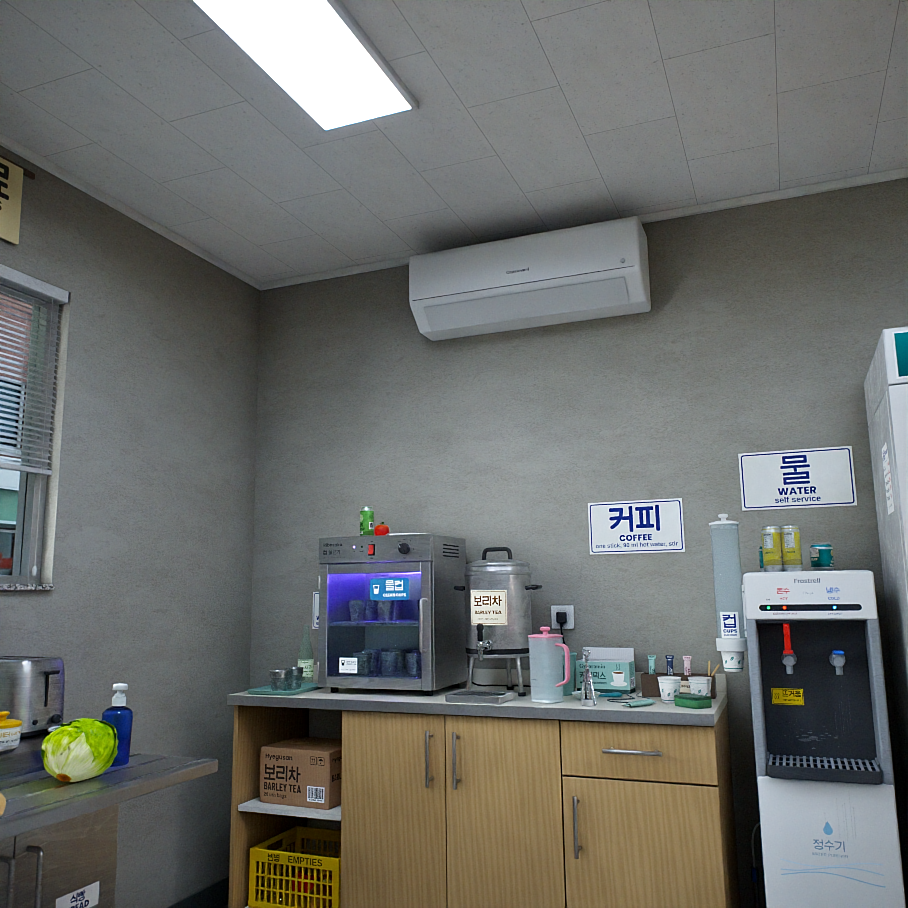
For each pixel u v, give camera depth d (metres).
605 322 3.308
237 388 3.754
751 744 2.880
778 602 2.440
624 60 2.337
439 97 2.499
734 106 2.568
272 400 3.857
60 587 2.762
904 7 2.139
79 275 2.940
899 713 2.598
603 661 3.049
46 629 2.698
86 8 2.100
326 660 3.064
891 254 2.949
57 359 2.875
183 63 2.323
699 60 2.342
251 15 2.097
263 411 3.867
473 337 3.517
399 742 2.807
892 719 2.733
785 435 2.991
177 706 3.238
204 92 2.458
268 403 3.863
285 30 2.154
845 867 2.276
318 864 2.942
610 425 3.238
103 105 2.516
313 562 3.645
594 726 2.574
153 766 2.049
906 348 2.242
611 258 3.095
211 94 2.468
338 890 2.901
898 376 2.239
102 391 3.000
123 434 3.080
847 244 3.009
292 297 3.903
